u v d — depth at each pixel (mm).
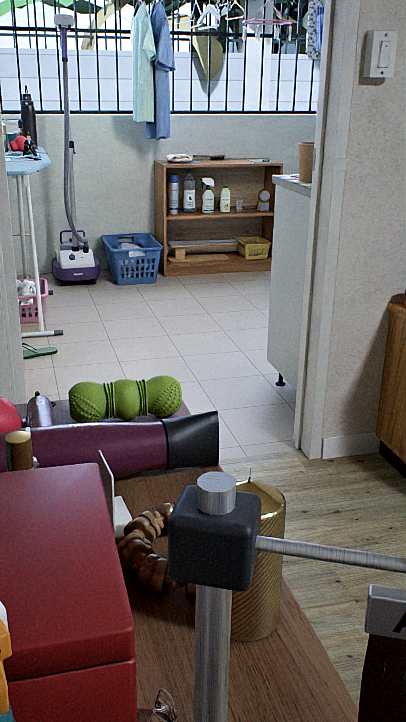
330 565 1918
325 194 2136
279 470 2378
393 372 2315
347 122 2028
